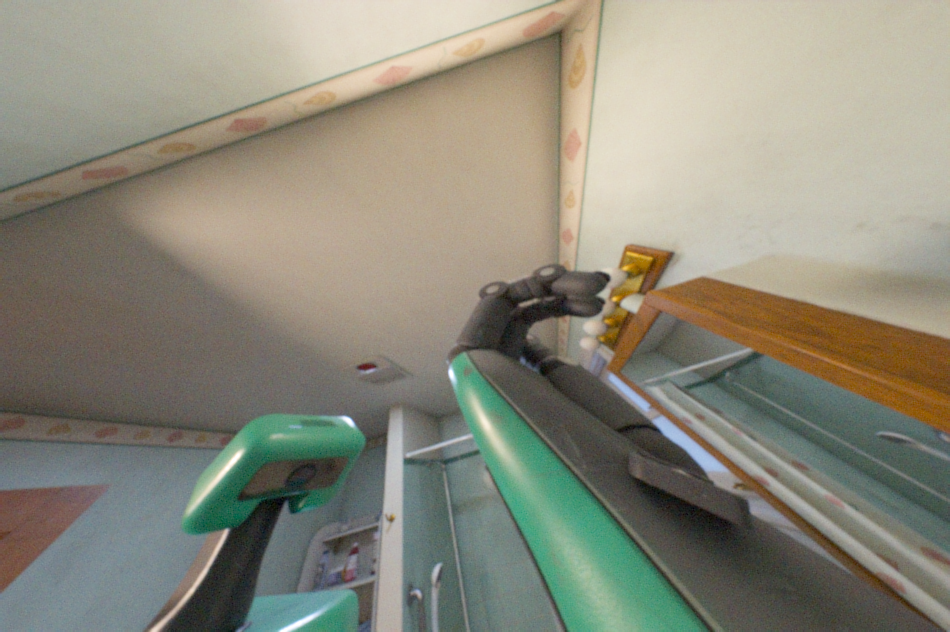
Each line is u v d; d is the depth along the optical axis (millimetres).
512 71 466
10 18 159
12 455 803
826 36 209
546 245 853
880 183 222
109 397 934
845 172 236
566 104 495
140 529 954
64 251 522
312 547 1449
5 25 162
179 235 551
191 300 689
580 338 1114
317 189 544
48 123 256
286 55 270
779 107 252
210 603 139
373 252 707
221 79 274
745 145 290
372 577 1242
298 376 1139
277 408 1347
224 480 158
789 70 235
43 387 813
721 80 280
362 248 689
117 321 685
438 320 1054
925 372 211
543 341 1494
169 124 324
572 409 62
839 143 231
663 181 400
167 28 199
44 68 198
